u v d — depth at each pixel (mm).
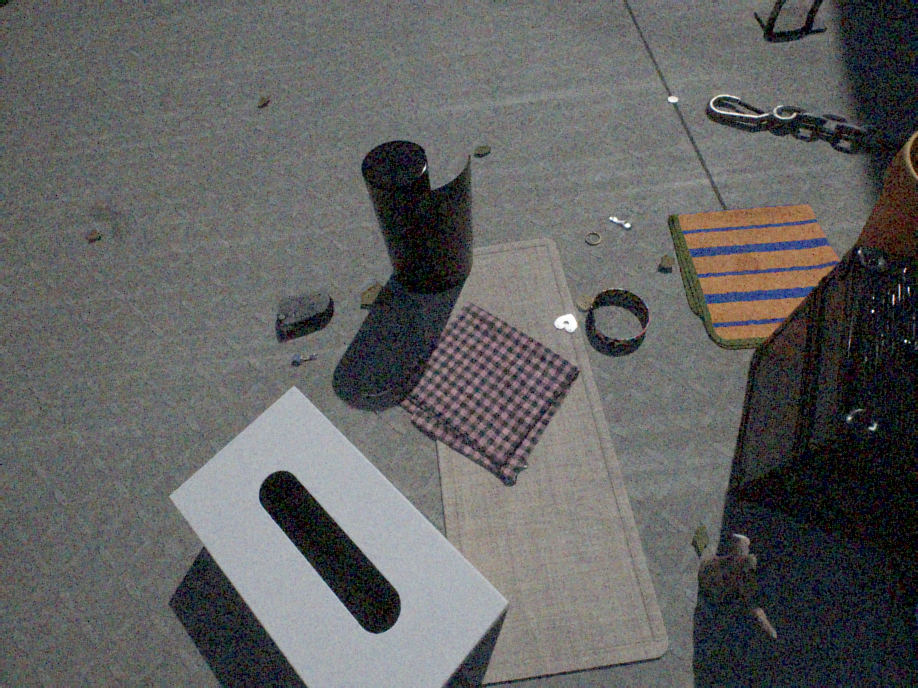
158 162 758
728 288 578
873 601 426
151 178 742
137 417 556
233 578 384
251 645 442
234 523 403
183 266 656
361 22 903
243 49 887
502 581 450
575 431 511
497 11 890
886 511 383
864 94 723
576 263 615
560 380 529
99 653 447
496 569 455
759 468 424
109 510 508
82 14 984
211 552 395
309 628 363
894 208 505
